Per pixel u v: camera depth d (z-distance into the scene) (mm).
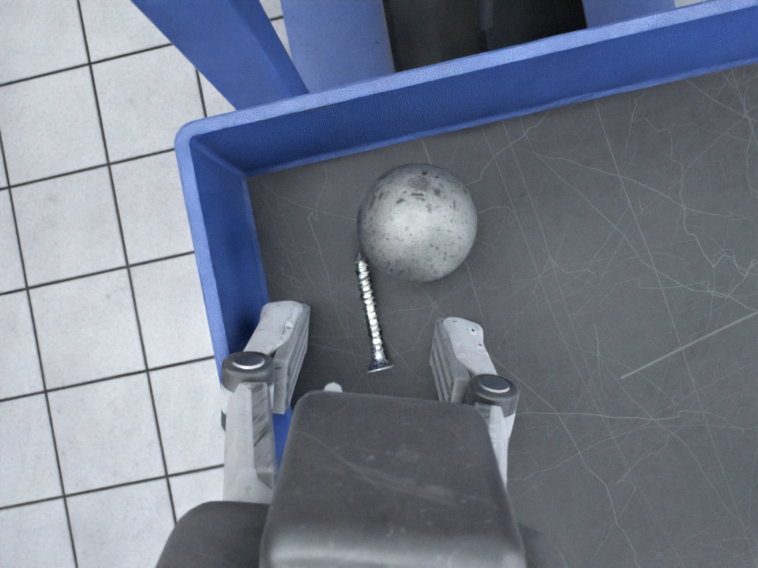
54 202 1101
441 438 63
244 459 103
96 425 1081
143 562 1065
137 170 1091
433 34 853
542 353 188
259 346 143
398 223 146
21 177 1107
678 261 186
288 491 53
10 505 1089
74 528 1077
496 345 189
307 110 153
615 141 189
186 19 342
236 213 184
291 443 60
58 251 1097
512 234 190
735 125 186
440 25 853
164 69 1094
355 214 194
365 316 189
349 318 193
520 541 51
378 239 149
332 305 194
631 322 186
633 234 187
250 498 99
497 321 189
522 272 189
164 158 1088
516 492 187
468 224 150
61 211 1099
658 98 188
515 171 191
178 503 1064
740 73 187
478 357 150
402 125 182
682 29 151
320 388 193
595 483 186
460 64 149
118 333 1083
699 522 183
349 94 151
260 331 152
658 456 184
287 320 157
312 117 159
